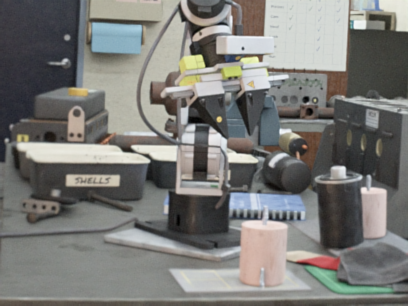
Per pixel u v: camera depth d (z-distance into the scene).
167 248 1.638
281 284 1.456
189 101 1.502
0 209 6.577
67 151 2.352
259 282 1.431
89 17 6.822
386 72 9.368
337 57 7.375
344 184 1.703
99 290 1.373
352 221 1.709
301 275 1.530
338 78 7.381
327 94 7.363
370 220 1.828
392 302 1.427
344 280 1.485
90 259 1.559
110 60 6.987
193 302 1.359
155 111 7.068
